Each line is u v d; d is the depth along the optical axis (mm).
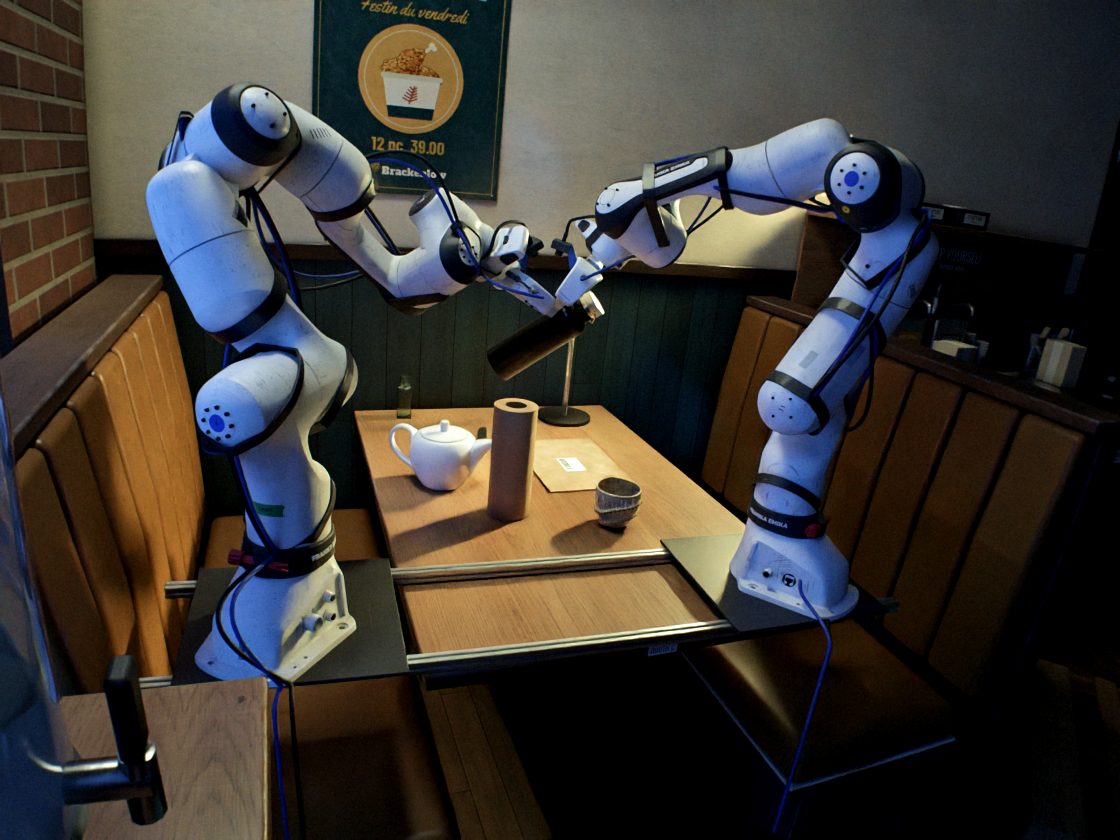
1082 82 2398
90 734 574
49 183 1241
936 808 1514
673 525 1457
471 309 1935
